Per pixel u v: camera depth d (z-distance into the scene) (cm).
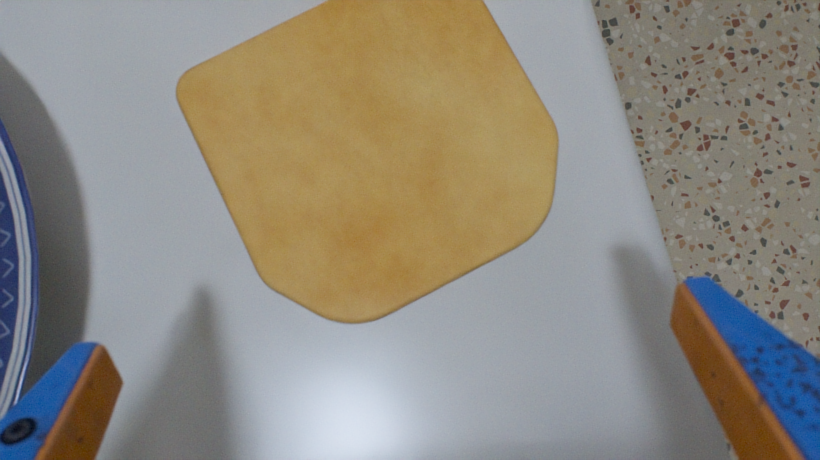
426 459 13.9
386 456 13.9
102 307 14.3
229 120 13.9
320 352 14.2
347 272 13.5
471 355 14.1
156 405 14.0
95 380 9.3
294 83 14.0
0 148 12.9
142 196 14.5
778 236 91.7
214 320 14.2
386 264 13.5
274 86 14.0
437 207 13.7
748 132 93.3
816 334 90.2
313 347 14.2
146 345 14.2
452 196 13.7
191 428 14.0
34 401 8.7
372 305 13.4
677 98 93.9
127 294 14.3
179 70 14.9
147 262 14.4
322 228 13.6
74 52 14.9
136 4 15.0
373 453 13.9
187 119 13.9
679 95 94.0
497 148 13.8
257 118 13.9
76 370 9.2
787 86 94.1
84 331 14.2
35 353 14.2
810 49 94.7
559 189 14.5
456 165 13.8
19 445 8.1
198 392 14.1
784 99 93.8
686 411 14.0
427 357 14.1
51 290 14.3
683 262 91.3
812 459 6.8
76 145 14.7
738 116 93.6
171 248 14.4
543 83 14.8
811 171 92.7
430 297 14.3
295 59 14.0
